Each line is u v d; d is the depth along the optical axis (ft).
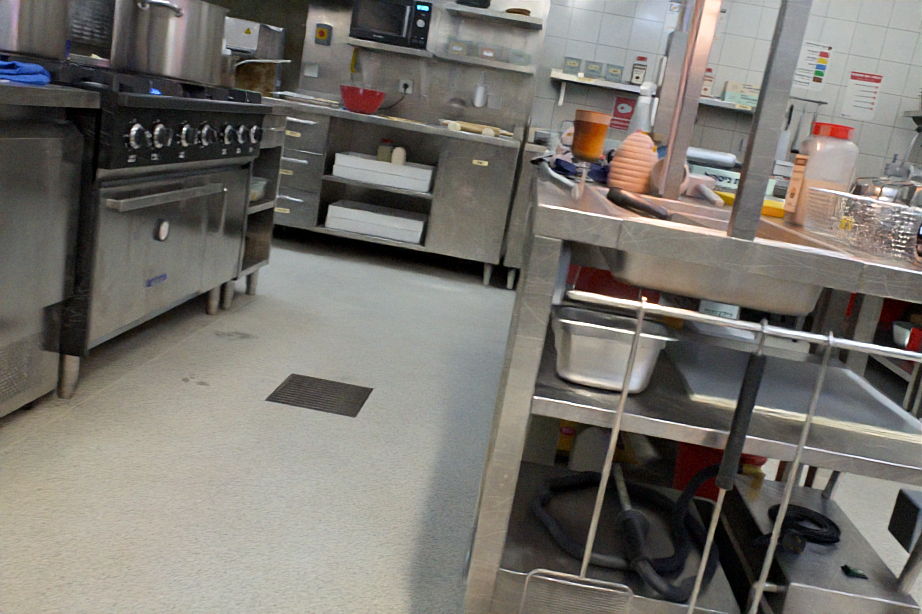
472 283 16.410
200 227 9.631
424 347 11.417
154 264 8.569
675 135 5.091
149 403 7.939
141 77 7.911
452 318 13.314
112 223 7.522
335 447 7.686
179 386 8.492
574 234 3.383
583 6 17.296
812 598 3.972
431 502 6.936
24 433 6.893
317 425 8.135
